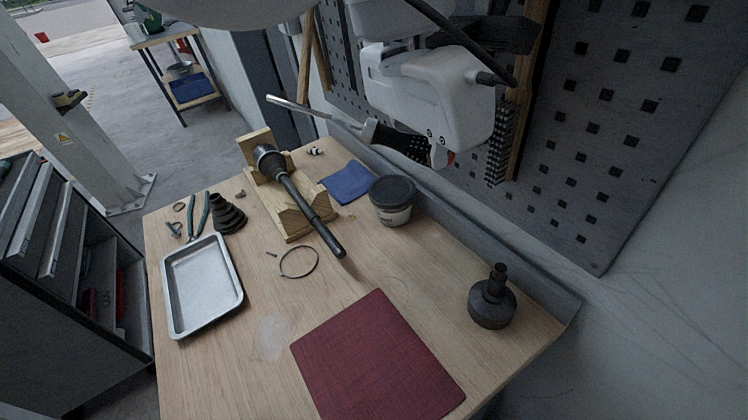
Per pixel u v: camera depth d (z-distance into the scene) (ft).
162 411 1.609
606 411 1.813
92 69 19.693
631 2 0.869
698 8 0.768
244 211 2.705
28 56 6.081
